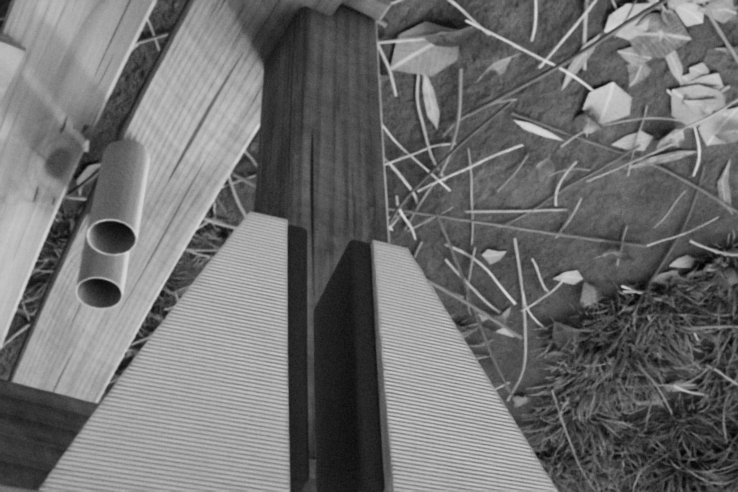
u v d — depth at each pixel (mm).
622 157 1262
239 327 78
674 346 1556
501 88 1149
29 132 804
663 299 1489
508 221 1336
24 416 421
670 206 1345
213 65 780
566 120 1201
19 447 413
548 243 1383
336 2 746
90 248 851
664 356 1617
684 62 1140
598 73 1144
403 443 79
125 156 820
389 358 84
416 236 1343
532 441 1801
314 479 501
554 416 1743
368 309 87
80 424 436
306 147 658
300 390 79
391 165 1216
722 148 1263
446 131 1188
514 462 84
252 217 86
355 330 85
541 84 1150
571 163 1262
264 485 71
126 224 787
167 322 75
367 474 78
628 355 1616
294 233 87
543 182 1241
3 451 407
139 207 811
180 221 922
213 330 77
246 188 1231
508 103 1147
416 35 1068
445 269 1405
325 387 90
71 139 819
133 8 721
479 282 1436
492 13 1058
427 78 1121
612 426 1777
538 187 1292
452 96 1151
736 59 1133
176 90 795
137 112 807
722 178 1306
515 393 1674
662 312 1516
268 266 83
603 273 1448
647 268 1448
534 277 1440
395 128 1182
